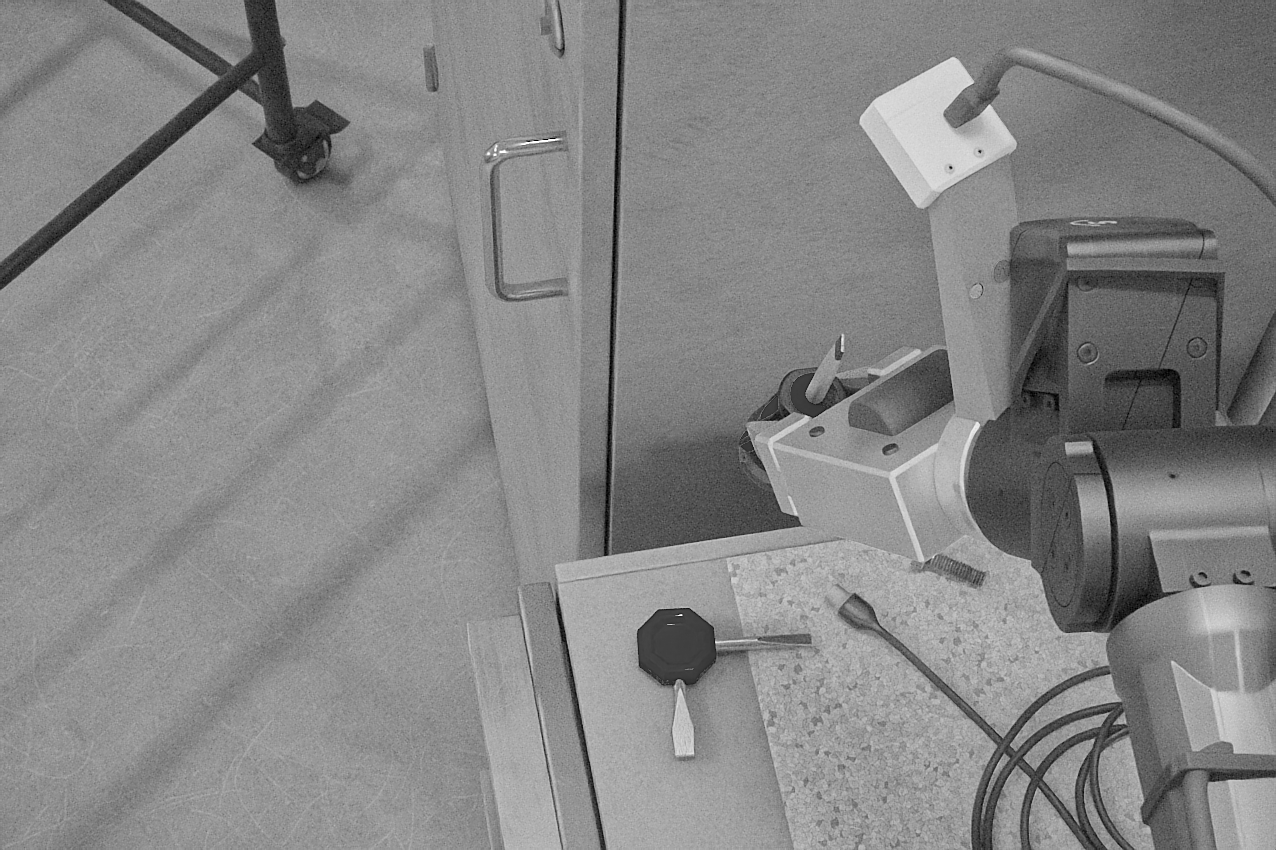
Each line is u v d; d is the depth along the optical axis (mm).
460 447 2109
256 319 2184
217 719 1952
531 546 1736
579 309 1112
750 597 1102
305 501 2074
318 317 2187
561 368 1249
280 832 1897
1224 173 1109
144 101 2331
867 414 784
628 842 1036
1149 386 678
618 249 1072
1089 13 983
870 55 980
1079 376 669
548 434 1409
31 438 2104
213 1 2410
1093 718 1070
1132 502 613
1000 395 731
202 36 2382
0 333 2169
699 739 1064
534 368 1445
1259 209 1143
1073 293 665
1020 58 654
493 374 1910
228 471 2089
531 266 1352
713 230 1070
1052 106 1036
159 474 2086
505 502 2078
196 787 1917
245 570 2033
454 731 1951
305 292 2203
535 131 1198
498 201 1071
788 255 1100
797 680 1078
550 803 1063
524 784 1068
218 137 2307
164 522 2058
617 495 1273
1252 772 574
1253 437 629
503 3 1281
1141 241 665
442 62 1997
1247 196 1131
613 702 1074
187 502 2070
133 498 2071
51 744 1936
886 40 973
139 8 2222
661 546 1335
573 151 1025
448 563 2041
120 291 2199
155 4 2405
